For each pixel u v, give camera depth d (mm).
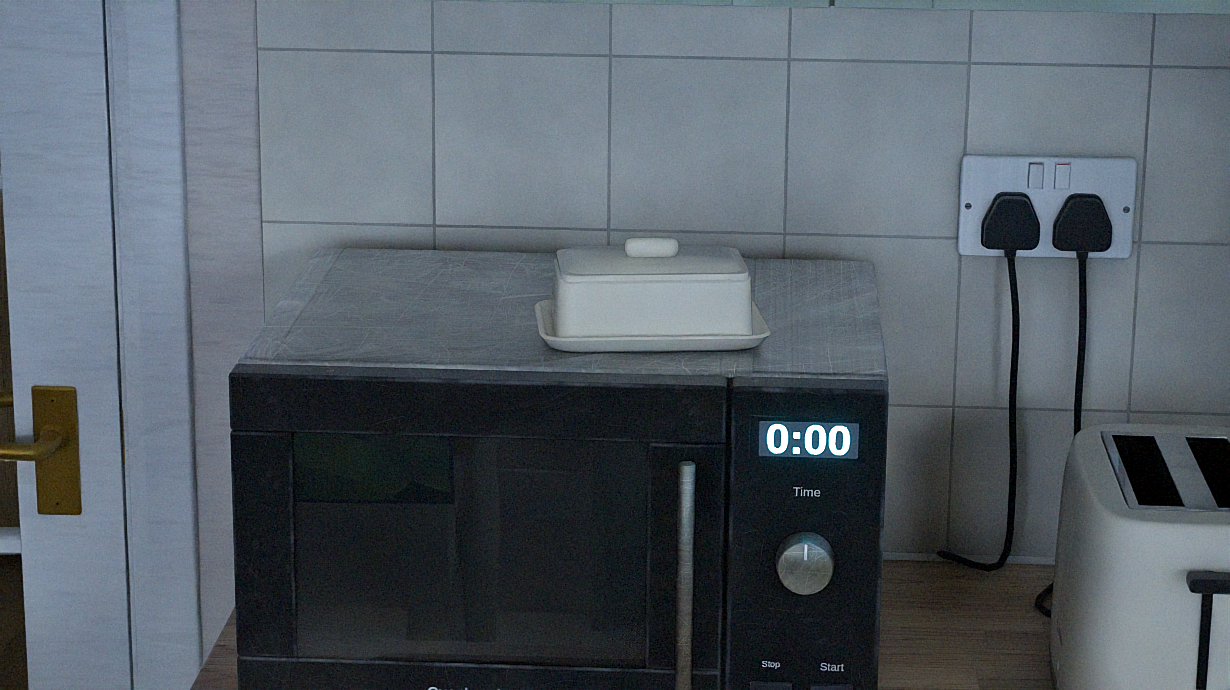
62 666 2445
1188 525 1884
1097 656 1917
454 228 2302
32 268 2344
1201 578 1856
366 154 2289
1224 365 2294
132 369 2349
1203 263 2272
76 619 2431
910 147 2259
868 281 2172
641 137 2271
